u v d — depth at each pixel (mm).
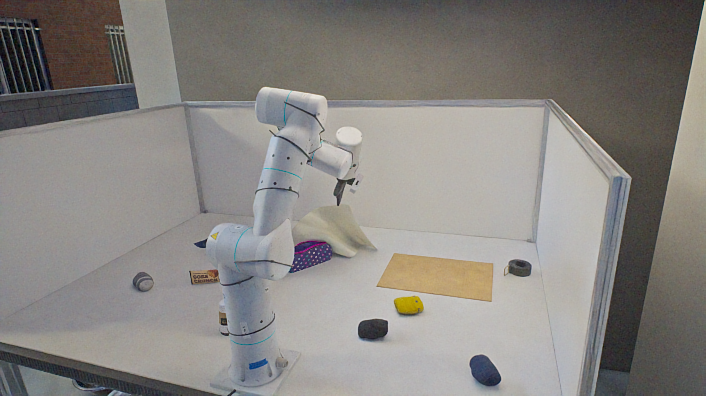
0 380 1501
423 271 1731
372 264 1815
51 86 6376
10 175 1515
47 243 1657
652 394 1038
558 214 1353
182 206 2366
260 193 1060
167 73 2462
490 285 1608
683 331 906
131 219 2036
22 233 1566
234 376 1158
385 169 2093
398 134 2018
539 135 1827
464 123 1908
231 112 2264
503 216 1983
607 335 2251
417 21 2021
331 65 2195
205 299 1598
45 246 1651
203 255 1964
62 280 1726
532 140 1842
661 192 1970
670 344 960
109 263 1921
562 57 1907
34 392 2310
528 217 1948
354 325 1408
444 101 1887
